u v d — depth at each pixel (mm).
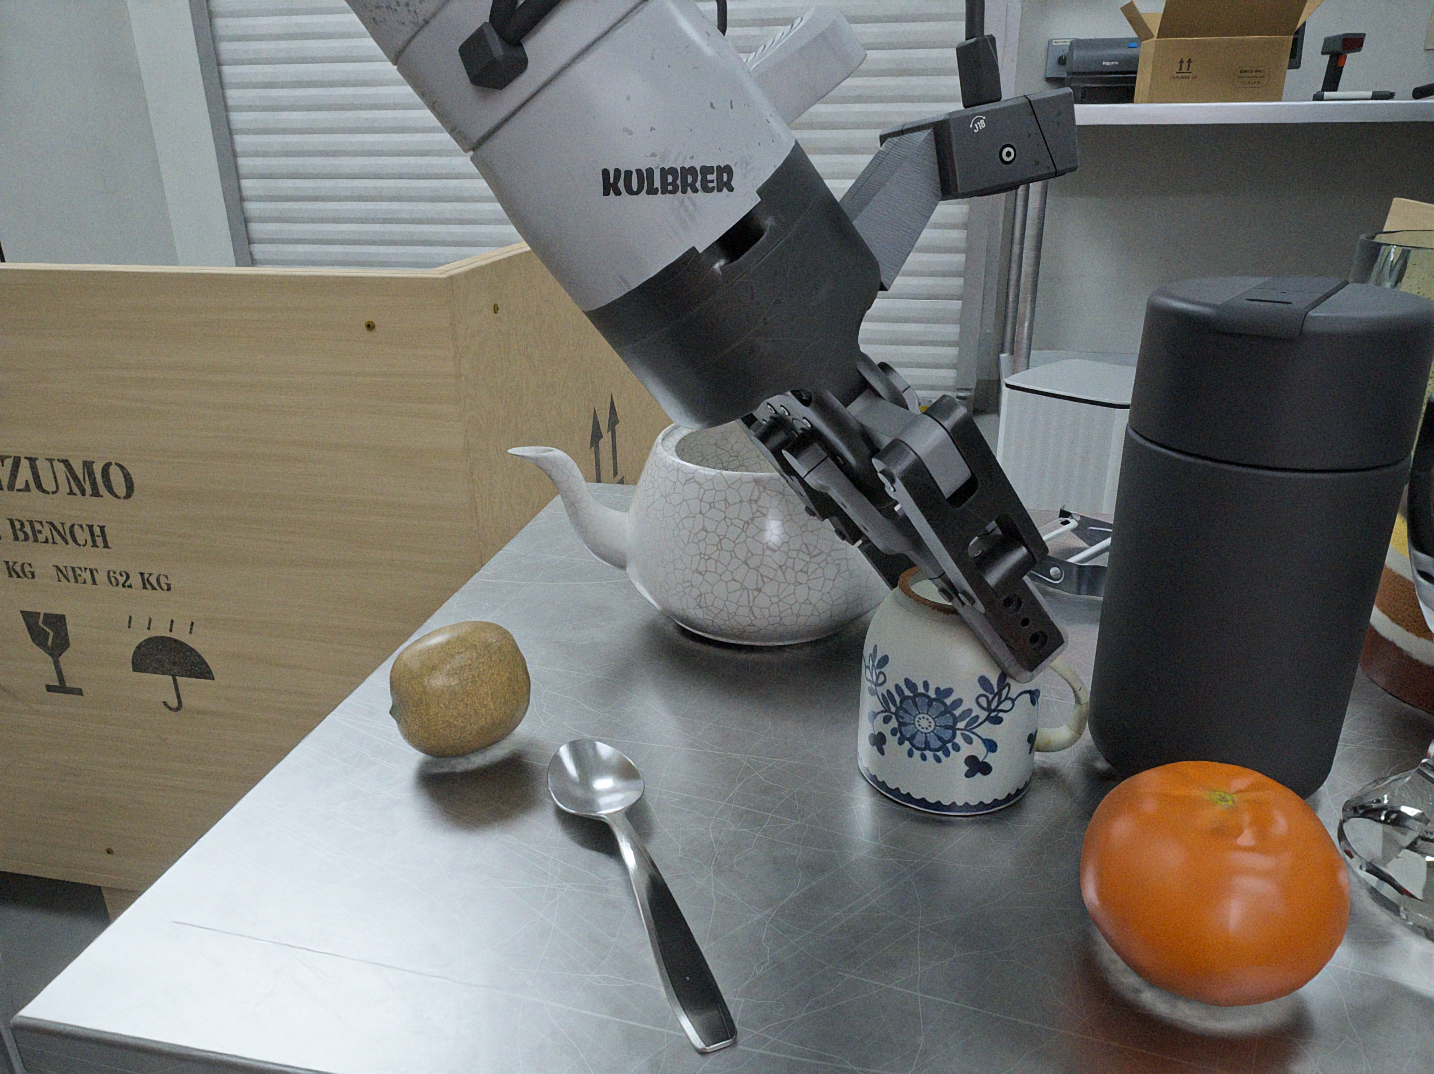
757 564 424
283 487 933
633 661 448
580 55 245
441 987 282
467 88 250
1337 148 2913
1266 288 315
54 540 1011
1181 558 319
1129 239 3109
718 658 449
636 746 388
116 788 1120
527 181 260
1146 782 280
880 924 302
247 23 3370
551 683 431
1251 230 3033
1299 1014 270
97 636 1045
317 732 399
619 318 278
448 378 860
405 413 880
